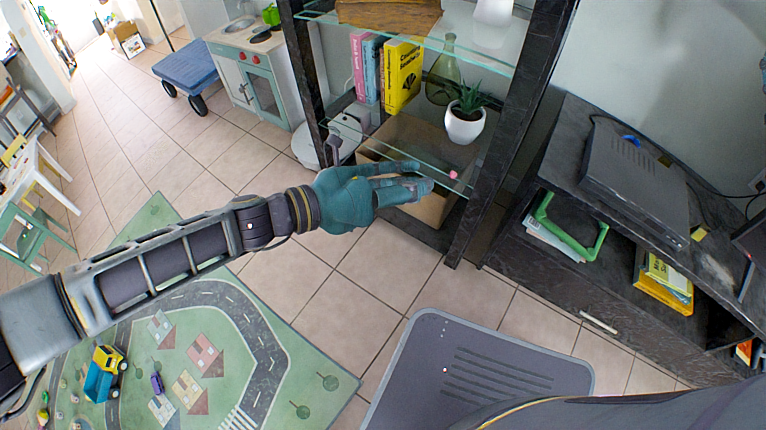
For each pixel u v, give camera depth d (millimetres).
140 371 759
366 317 938
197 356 824
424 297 975
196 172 1278
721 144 482
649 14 428
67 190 1245
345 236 1098
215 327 887
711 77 404
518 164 1087
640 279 637
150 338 835
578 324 904
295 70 682
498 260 896
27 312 114
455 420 539
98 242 1049
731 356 480
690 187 544
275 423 732
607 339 863
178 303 922
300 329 910
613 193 477
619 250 720
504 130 476
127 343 808
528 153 1017
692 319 581
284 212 441
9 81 864
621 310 678
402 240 1091
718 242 455
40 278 141
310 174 1258
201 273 329
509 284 998
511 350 620
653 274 603
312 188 483
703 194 536
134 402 688
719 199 529
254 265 1028
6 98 933
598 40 573
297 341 882
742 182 476
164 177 1267
